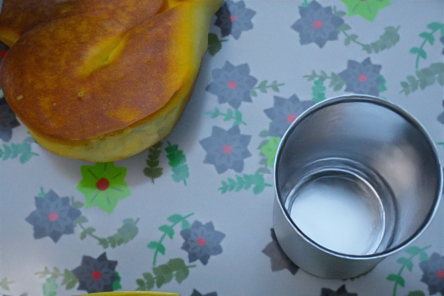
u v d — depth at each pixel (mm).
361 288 577
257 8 616
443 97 602
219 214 587
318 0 617
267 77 606
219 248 582
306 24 613
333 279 578
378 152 550
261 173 592
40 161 594
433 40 611
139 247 583
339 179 589
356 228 583
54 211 588
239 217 586
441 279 578
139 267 580
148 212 587
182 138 597
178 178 592
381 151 546
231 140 597
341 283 578
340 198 587
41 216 587
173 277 579
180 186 591
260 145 596
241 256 581
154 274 579
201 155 595
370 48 610
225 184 591
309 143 540
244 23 613
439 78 605
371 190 589
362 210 585
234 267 580
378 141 535
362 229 583
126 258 581
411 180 529
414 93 603
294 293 576
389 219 583
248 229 585
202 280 578
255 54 609
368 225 583
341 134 540
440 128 598
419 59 608
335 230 583
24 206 588
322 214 585
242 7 616
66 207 588
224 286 577
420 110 601
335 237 582
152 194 590
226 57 609
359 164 585
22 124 599
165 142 597
